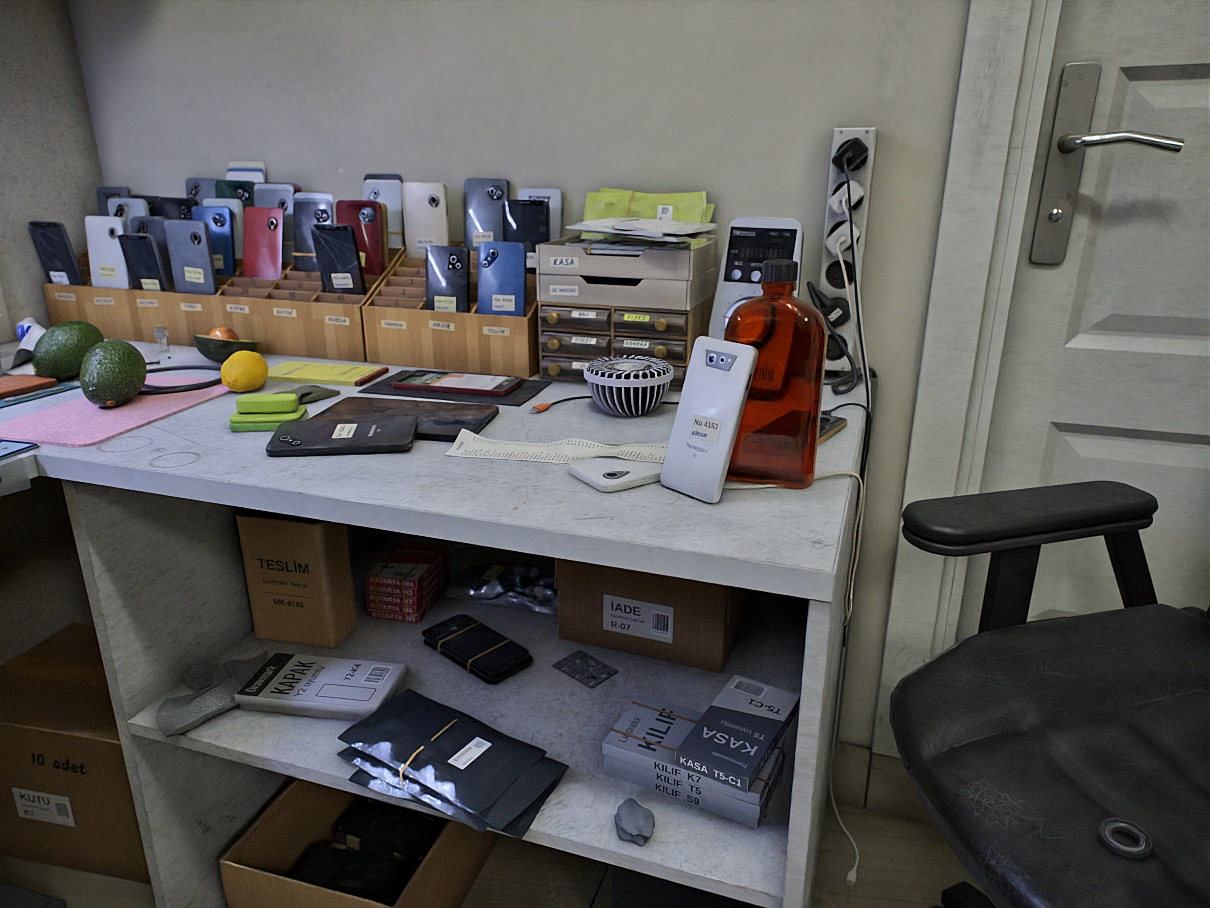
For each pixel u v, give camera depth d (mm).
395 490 805
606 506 769
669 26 1154
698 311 1139
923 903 1260
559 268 1135
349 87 1336
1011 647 933
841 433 971
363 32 1300
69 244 1403
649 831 842
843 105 1114
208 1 1370
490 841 1337
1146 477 1191
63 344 1151
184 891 1156
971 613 1332
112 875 1303
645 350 1123
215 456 894
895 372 1199
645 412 1027
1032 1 1004
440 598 1308
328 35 1320
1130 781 796
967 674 909
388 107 1325
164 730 1007
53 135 1456
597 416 1032
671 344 1114
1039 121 1046
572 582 1161
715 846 843
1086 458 1208
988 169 1070
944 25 1050
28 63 1405
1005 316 1127
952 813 781
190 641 1112
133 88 1469
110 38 1452
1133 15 1033
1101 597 1262
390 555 1293
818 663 680
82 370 1025
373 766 933
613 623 1157
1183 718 880
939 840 1373
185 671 1110
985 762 812
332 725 1020
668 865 821
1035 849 723
